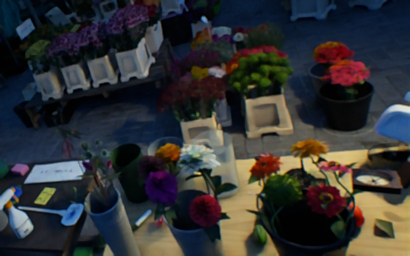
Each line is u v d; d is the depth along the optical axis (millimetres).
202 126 2584
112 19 3242
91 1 4707
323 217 907
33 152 3766
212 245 951
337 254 787
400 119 779
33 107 4140
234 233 1127
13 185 1840
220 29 3285
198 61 2888
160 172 875
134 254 1157
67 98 3735
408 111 762
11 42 7166
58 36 3675
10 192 1390
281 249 856
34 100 4108
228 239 1118
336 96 2308
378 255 901
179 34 4958
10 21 6454
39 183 1751
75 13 4950
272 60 2281
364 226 976
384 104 2278
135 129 3294
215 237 861
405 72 2442
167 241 1208
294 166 1253
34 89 4452
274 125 2419
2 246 1461
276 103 2330
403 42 2727
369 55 2767
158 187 862
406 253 878
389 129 795
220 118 2753
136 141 3116
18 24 6657
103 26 3514
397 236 920
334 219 877
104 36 3421
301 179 1194
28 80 6175
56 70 3869
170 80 3594
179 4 4477
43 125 4258
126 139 3212
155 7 3573
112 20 3174
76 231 1497
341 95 2137
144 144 3025
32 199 1659
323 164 1208
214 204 845
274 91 2368
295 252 816
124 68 3427
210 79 2506
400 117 776
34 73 4171
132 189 1386
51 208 1540
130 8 3170
